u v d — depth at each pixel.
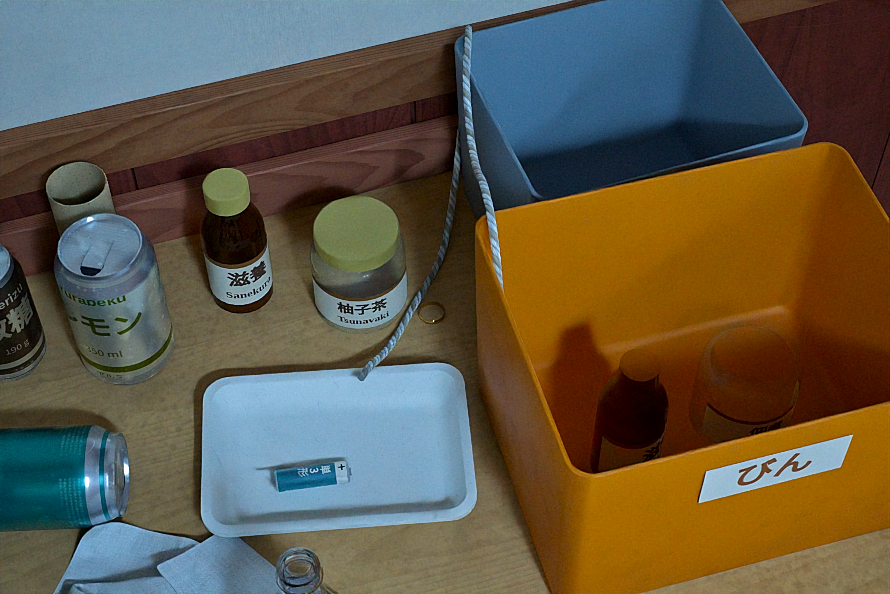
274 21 1.040
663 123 1.204
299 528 0.960
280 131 1.096
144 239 0.989
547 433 0.849
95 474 0.946
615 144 1.198
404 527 0.988
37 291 1.109
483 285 0.937
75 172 1.040
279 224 1.151
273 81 1.062
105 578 0.962
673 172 0.986
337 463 0.999
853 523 0.961
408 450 1.021
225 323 1.092
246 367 1.067
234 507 0.992
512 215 0.937
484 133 1.044
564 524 0.868
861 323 0.991
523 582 0.963
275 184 1.131
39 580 0.962
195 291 1.110
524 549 0.978
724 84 1.111
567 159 1.189
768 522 0.923
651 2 1.102
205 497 0.973
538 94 1.130
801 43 1.232
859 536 0.985
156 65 1.035
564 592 0.931
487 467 1.017
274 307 1.101
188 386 1.057
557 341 1.052
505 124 1.142
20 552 0.975
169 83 1.051
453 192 1.146
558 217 0.951
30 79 1.008
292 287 1.113
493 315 0.927
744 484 0.868
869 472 0.907
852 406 1.029
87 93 1.033
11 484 0.941
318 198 1.158
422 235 1.145
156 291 1.002
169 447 1.025
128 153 1.063
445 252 1.131
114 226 0.991
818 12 1.210
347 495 0.999
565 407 1.043
